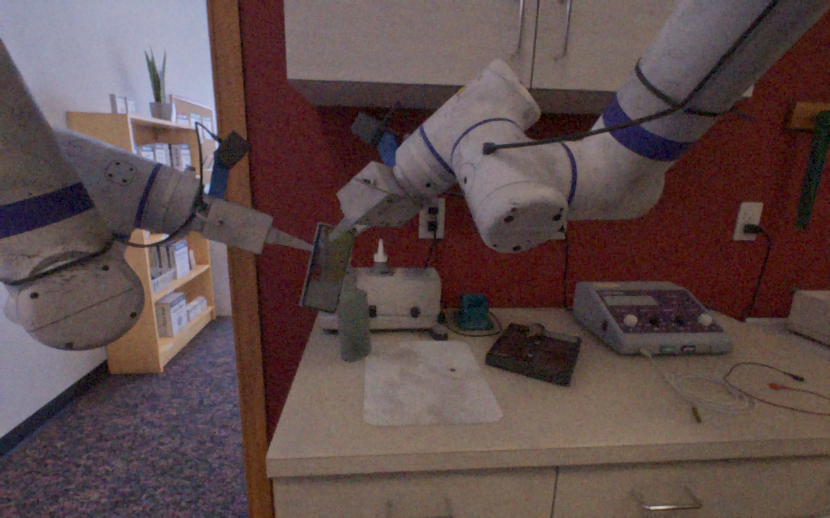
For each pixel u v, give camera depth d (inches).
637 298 38.85
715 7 12.63
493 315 43.55
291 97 39.38
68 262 14.41
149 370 93.19
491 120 18.68
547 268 45.73
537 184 15.85
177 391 86.20
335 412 26.38
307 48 27.05
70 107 80.48
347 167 41.36
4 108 13.03
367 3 26.70
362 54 27.40
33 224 13.83
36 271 14.10
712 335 35.43
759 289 48.55
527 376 31.39
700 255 46.87
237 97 38.57
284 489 24.01
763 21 11.32
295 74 27.36
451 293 45.52
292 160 40.77
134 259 86.99
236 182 40.39
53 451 67.99
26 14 70.22
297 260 43.23
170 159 107.60
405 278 38.26
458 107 20.17
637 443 24.10
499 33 27.78
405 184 22.91
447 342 36.74
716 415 26.95
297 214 42.08
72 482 61.64
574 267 45.96
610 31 28.32
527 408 27.27
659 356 35.20
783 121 43.88
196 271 113.26
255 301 43.44
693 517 27.08
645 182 17.68
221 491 60.58
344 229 25.21
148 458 66.88
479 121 18.84
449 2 27.08
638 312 37.28
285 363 45.92
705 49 13.25
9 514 55.94
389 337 37.83
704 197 45.22
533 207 15.91
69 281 14.51
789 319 44.30
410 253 44.04
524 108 19.24
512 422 25.76
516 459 23.64
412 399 27.79
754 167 44.86
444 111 20.81
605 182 18.00
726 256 47.16
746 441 24.68
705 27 13.01
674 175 44.34
